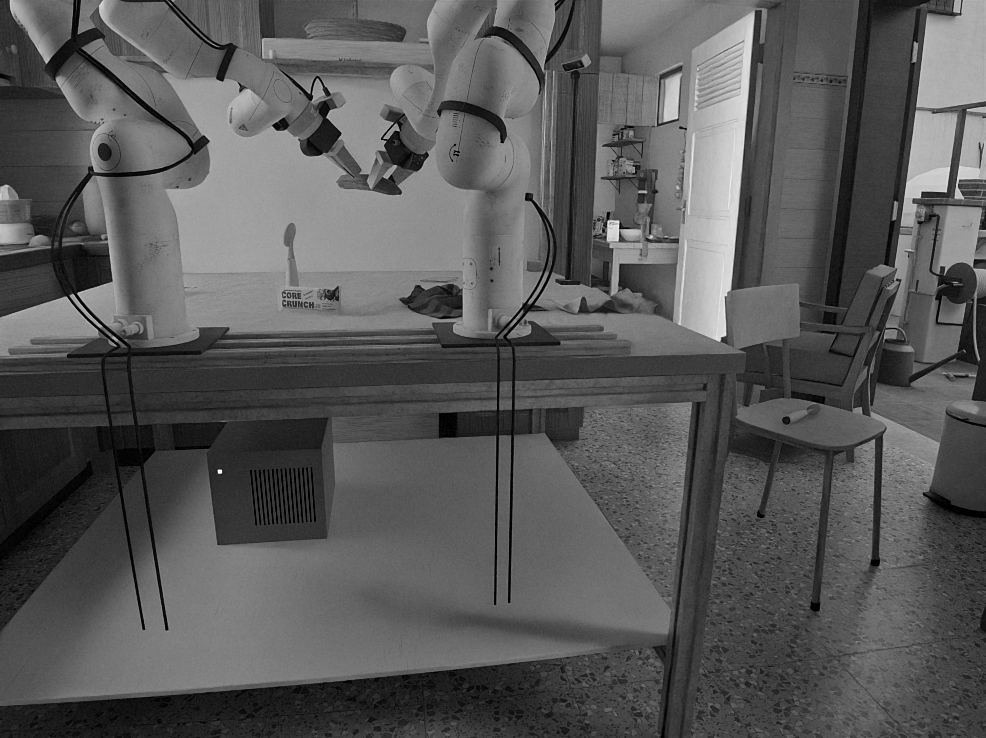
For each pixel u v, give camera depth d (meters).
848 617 1.674
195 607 1.301
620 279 6.610
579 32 2.465
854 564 1.930
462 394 0.993
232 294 1.599
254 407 0.935
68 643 1.173
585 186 2.610
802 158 3.221
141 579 1.390
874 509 1.888
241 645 1.192
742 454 2.804
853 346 2.629
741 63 3.362
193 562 1.465
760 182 3.277
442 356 0.963
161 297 0.906
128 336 0.903
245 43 2.428
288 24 2.724
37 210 2.741
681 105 5.062
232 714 1.324
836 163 3.255
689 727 1.236
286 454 1.517
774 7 3.075
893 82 3.047
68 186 2.738
